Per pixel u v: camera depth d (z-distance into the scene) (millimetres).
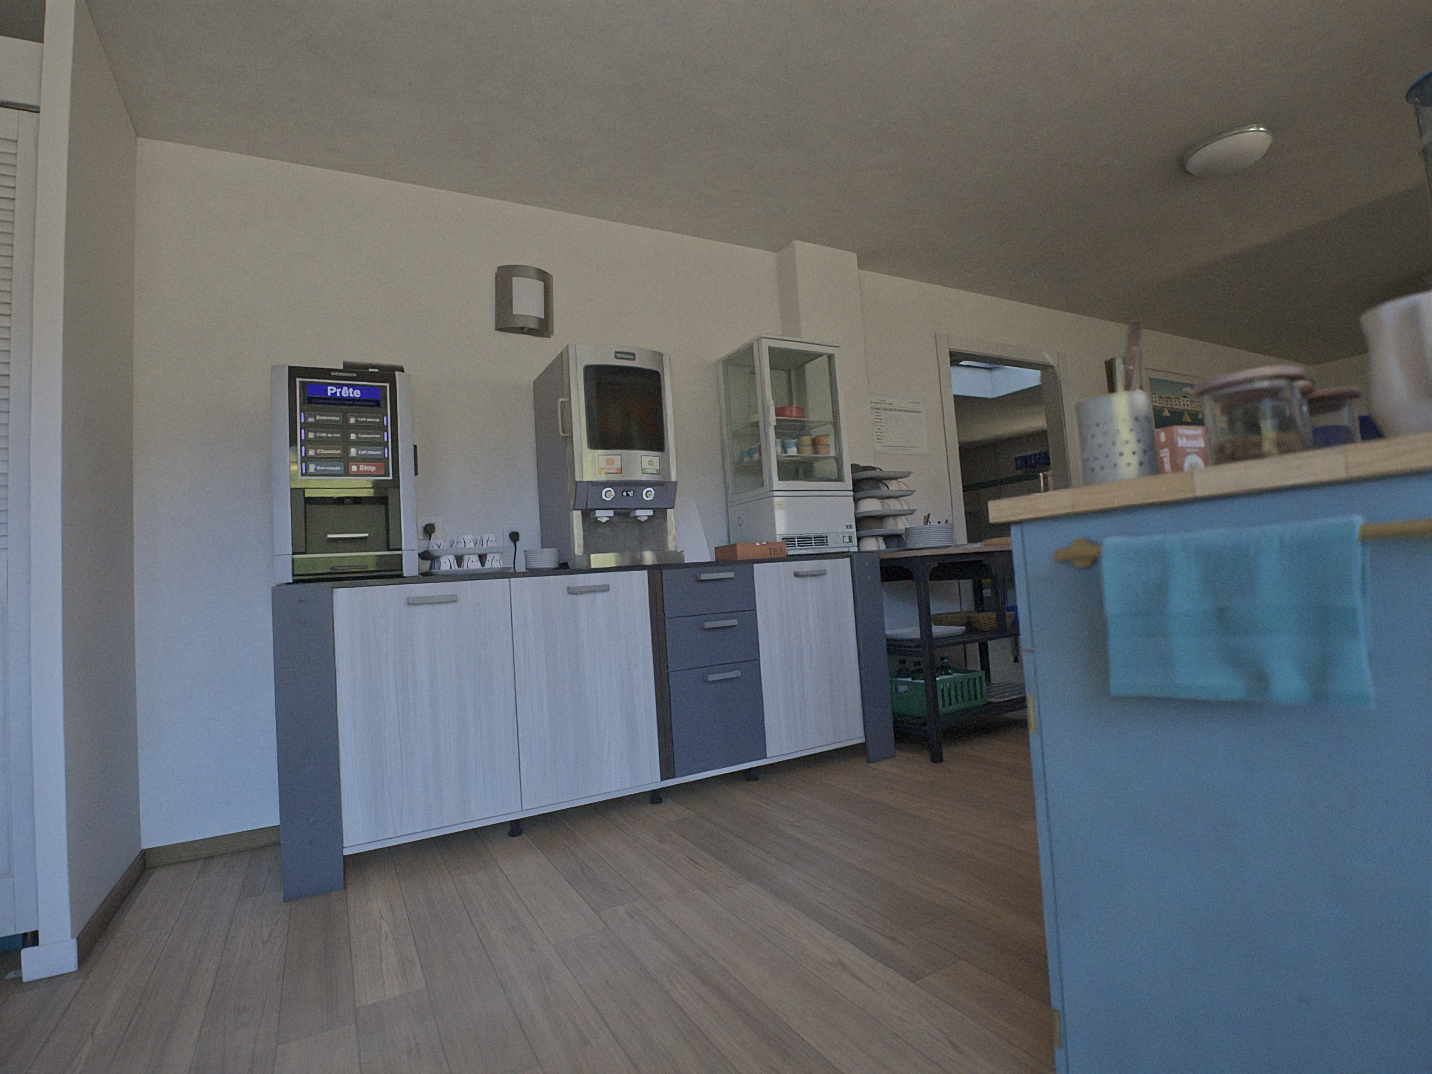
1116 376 4899
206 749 2291
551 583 2344
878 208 3240
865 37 2167
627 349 2550
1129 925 821
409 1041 1247
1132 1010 818
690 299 3355
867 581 2963
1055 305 4651
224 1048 1245
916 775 2671
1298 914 670
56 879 1549
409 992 1409
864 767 2833
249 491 2421
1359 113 2669
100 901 1765
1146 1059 803
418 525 2672
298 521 2023
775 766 2944
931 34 2169
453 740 2150
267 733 2379
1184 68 2378
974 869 1811
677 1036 1221
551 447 2693
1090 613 860
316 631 1980
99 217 1937
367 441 2127
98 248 1928
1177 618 698
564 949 1550
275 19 1922
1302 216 3537
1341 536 580
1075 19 2132
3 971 1547
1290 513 673
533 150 2628
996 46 2236
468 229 2875
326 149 2518
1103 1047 850
